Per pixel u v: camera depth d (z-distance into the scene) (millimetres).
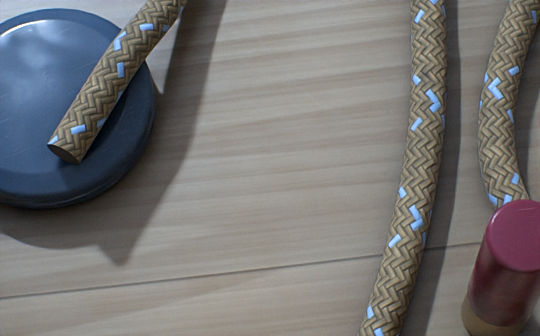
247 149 379
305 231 367
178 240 367
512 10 383
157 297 360
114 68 362
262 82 389
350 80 388
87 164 363
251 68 391
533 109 380
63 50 379
